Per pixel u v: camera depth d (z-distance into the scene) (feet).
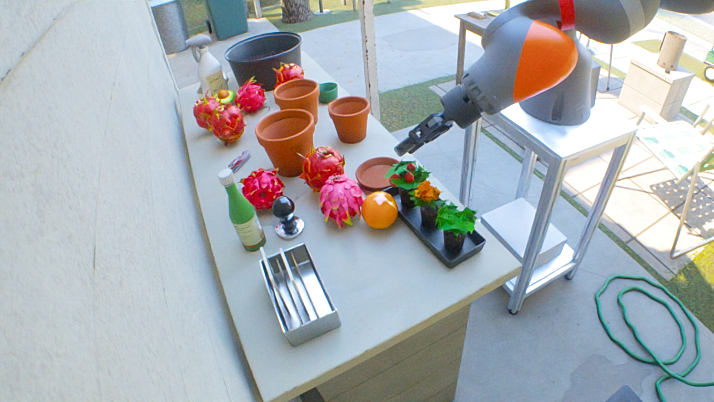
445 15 14.122
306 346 2.186
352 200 2.677
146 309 1.112
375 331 2.281
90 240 0.855
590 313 5.493
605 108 4.066
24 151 0.627
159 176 2.112
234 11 12.062
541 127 3.683
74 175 0.873
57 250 0.668
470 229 2.460
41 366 0.473
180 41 11.784
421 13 14.209
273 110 3.906
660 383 4.772
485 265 2.645
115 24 1.882
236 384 1.878
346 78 10.016
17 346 0.431
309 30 12.767
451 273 2.589
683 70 8.698
